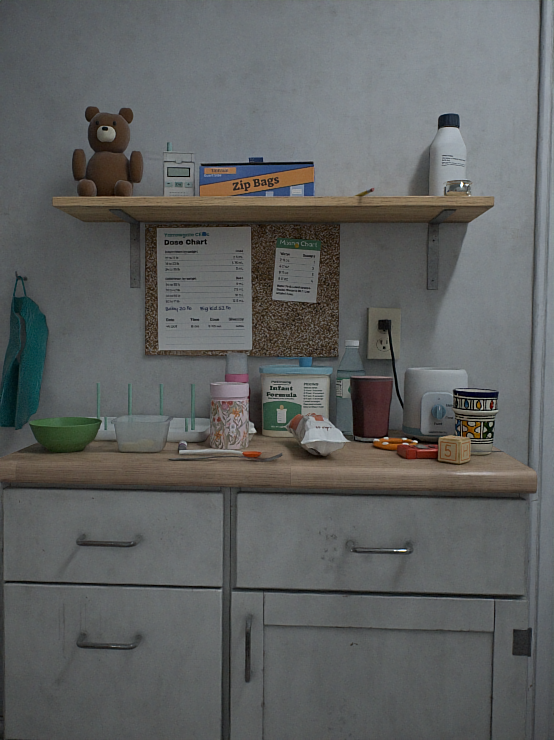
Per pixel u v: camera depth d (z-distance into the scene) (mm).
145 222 1553
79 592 1148
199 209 1381
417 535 1113
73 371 1579
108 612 1147
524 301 1517
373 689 1135
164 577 1139
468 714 1128
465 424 1228
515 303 1518
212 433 1278
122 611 1146
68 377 1580
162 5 1527
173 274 1544
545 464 1513
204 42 1526
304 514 1121
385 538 1116
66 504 1142
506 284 1517
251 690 1141
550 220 1486
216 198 1343
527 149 1501
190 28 1527
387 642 1130
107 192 1410
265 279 1534
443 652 1126
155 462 1132
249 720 1143
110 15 1534
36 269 1572
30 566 1150
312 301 1530
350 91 1515
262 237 1530
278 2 1514
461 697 1128
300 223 1535
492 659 1122
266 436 1427
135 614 1145
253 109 1528
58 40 1543
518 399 1528
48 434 1186
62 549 1146
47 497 1143
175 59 1532
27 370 1532
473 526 1108
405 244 1525
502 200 1509
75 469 1124
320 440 1144
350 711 1139
